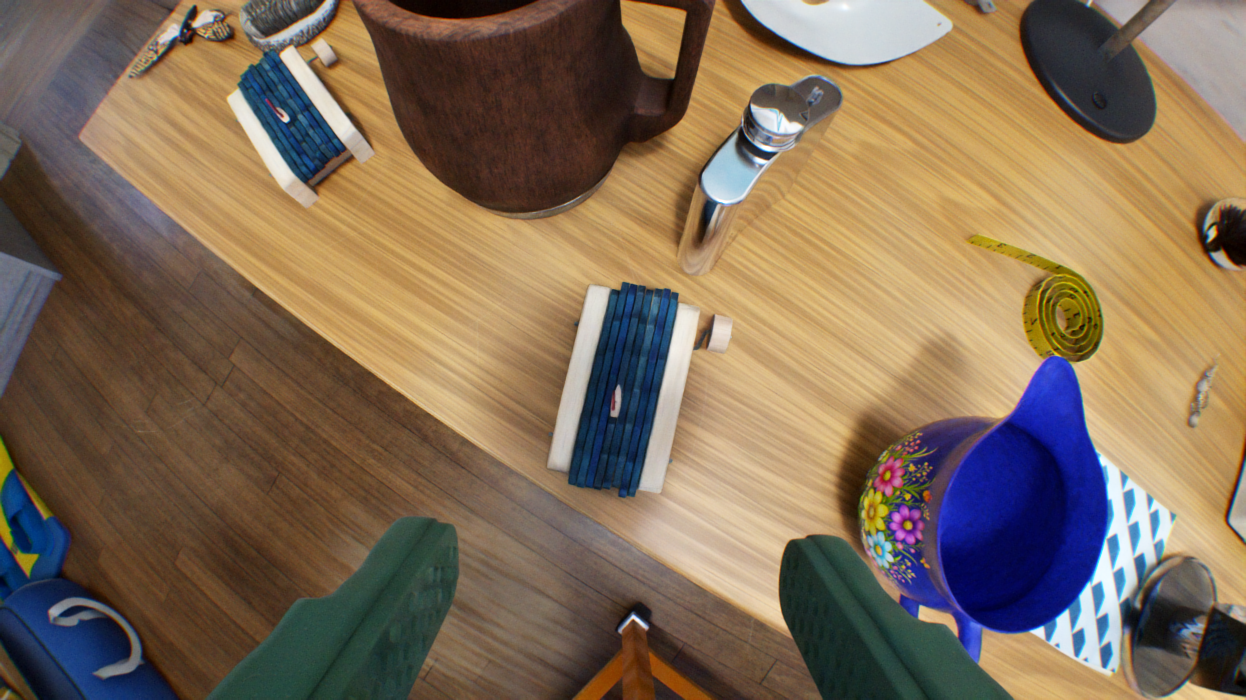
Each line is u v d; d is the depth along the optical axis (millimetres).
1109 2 394
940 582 213
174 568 1042
